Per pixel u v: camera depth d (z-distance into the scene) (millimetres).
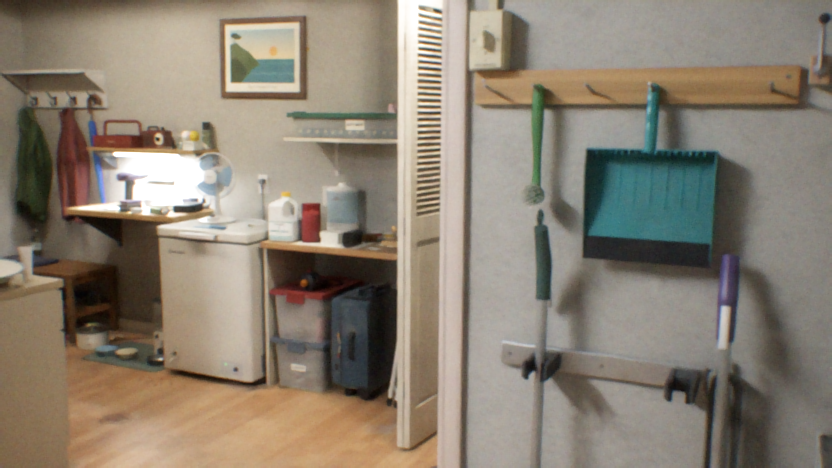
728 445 1536
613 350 1641
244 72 4693
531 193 1620
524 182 1676
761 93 1442
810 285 1465
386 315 4190
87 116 5299
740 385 1497
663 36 1519
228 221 4489
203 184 4458
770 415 1524
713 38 1481
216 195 4520
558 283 1673
